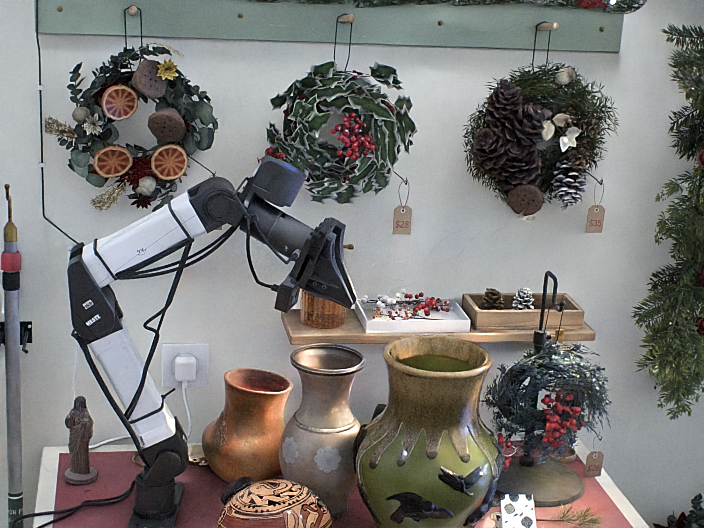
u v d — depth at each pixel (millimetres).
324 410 1984
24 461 2263
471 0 2086
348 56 2104
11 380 2144
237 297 2240
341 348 2048
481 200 2266
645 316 2247
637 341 2413
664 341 2244
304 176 1874
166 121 2008
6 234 2088
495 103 2098
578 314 2238
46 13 2014
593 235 2328
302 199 2205
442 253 2284
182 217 1848
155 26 2051
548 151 2205
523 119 2105
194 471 2179
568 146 2206
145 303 2212
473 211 2270
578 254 2334
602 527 2073
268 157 1877
